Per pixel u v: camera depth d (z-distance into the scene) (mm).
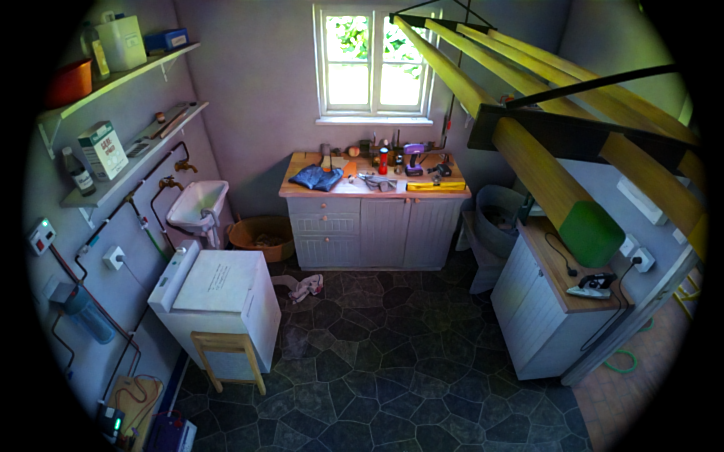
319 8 1781
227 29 1784
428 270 2562
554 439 1539
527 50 733
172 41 1436
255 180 2519
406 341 2064
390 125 2177
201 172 2170
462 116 2188
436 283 2460
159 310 1385
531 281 1669
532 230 1706
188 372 1832
